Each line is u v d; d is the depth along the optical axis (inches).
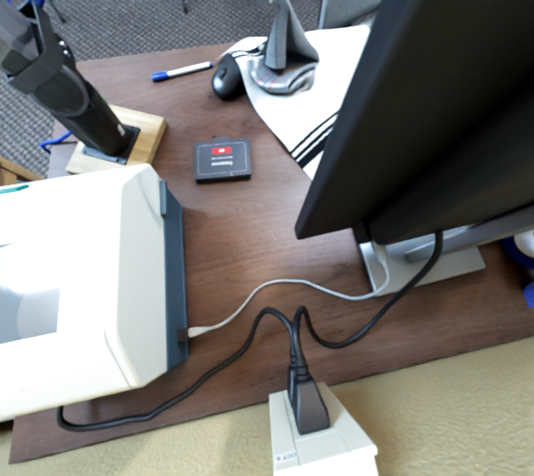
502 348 12.53
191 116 16.82
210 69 18.16
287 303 13.19
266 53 17.74
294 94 16.64
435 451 6.40
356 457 4.81
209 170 14.93
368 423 8.36
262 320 12.90
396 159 5.07
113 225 7.36
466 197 4.85
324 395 7.84
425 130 4.26
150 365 8.14
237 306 13.09
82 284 6.82
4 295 9.29
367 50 3.02
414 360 12.46
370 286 13.55
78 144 15.22
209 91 17.52
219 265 13.73
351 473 4.80
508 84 3.61
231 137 16.36
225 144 15.52
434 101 3.56
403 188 6.96
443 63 2.92
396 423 8.01
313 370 12.23
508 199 5.71
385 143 4.35
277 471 4.76
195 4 63.72
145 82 17.65
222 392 11.86
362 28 19.71
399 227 7.04
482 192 4.59
